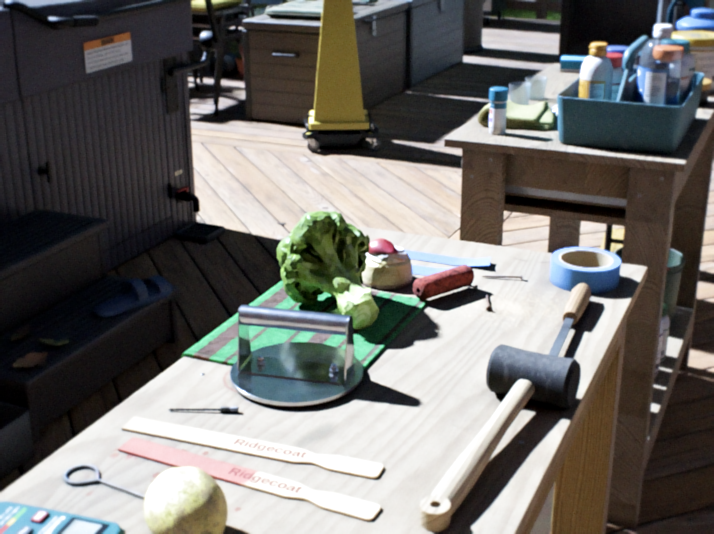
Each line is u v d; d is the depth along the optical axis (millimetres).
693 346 3206
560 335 1366
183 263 3889
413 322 1444
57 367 2699
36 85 3234
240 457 1117
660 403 2457
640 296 2140
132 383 2992
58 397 2752
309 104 5847
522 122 2236
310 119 5422
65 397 2780
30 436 2592
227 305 3518
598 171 2127
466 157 2193
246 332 1297
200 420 1191
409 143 5542
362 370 1286
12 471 2548
